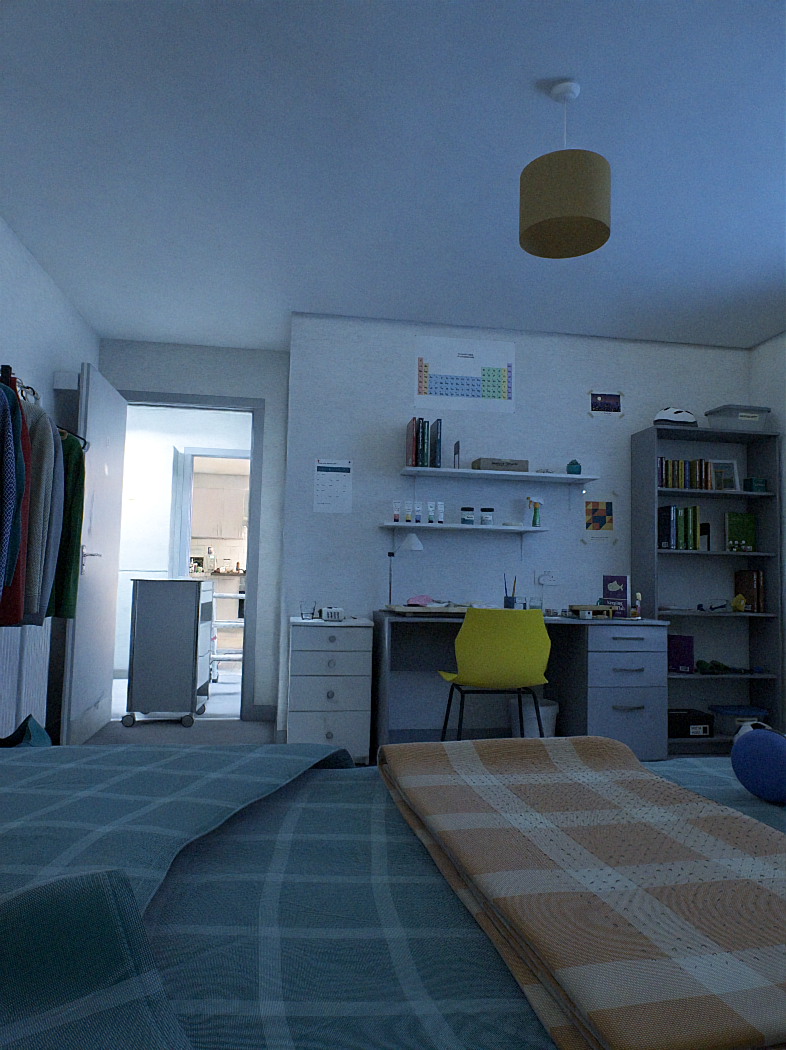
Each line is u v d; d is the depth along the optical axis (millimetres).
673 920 423
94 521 3732
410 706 3814
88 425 3563
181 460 6316
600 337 4136
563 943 388
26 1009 307
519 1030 347
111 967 327
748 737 742
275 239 3030
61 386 3573
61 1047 287
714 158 2377
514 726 3565
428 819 584
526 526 3986
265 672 4402
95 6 1797
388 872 532
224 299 3712
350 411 3871
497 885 461
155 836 519
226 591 9699
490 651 2976
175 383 4434
